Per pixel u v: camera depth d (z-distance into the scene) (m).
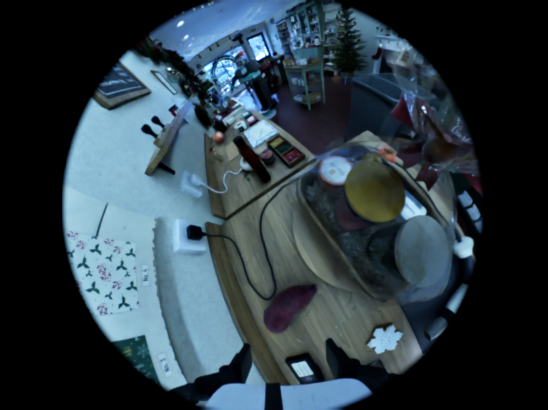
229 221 0.418
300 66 1.146
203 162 0.603
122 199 0.142
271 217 0.363
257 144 0.575
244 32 2.159
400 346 0.097
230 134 0.764
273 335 0.231
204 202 0.438
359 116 0.724
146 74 0.292
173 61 0.832
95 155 0.090
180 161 0.402
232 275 0.323
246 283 0.316
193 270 0.235
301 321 0.227
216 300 0.235
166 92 0.482
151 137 0.278
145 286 0.110
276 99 2.418
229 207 0.508
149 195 0.215
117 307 0.055
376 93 0.428
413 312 0.121
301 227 0.282
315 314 0.224
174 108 0.412
